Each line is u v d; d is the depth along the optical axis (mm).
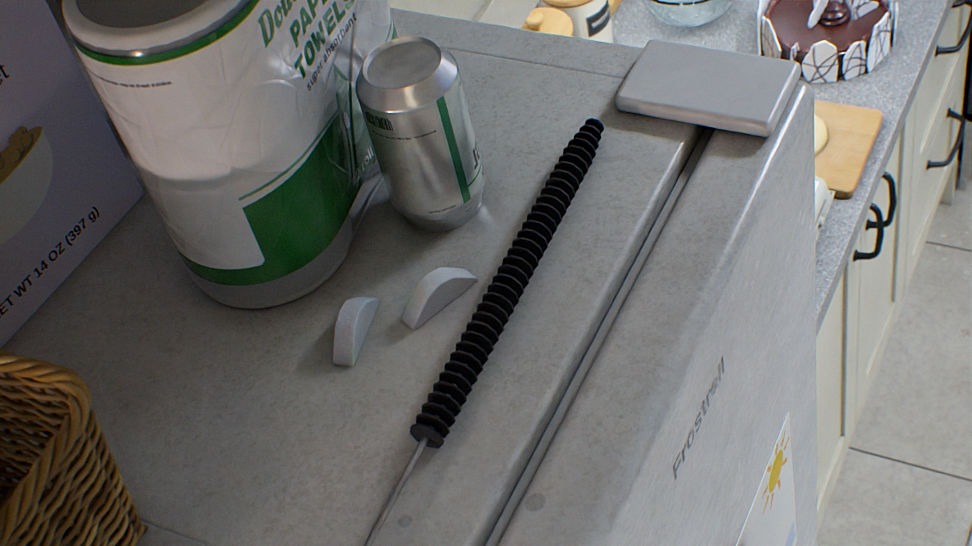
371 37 904
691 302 852
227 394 864
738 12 2370
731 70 962
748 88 947
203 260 876
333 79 871
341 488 801
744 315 929
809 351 1152
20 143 890
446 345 859
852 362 2479
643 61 985
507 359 844
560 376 830
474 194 913
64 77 908
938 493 2728
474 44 1054
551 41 1040
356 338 861
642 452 793
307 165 852
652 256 886
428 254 914
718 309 867
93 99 935
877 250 2228
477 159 906
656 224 918
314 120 853
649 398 810
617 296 882
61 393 734
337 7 860
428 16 1087
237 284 885
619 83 995
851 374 2498
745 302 924
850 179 2041
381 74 858
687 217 900
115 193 978
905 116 2178
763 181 914
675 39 2351
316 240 884
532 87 1009
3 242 901
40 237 928
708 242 883
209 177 815
